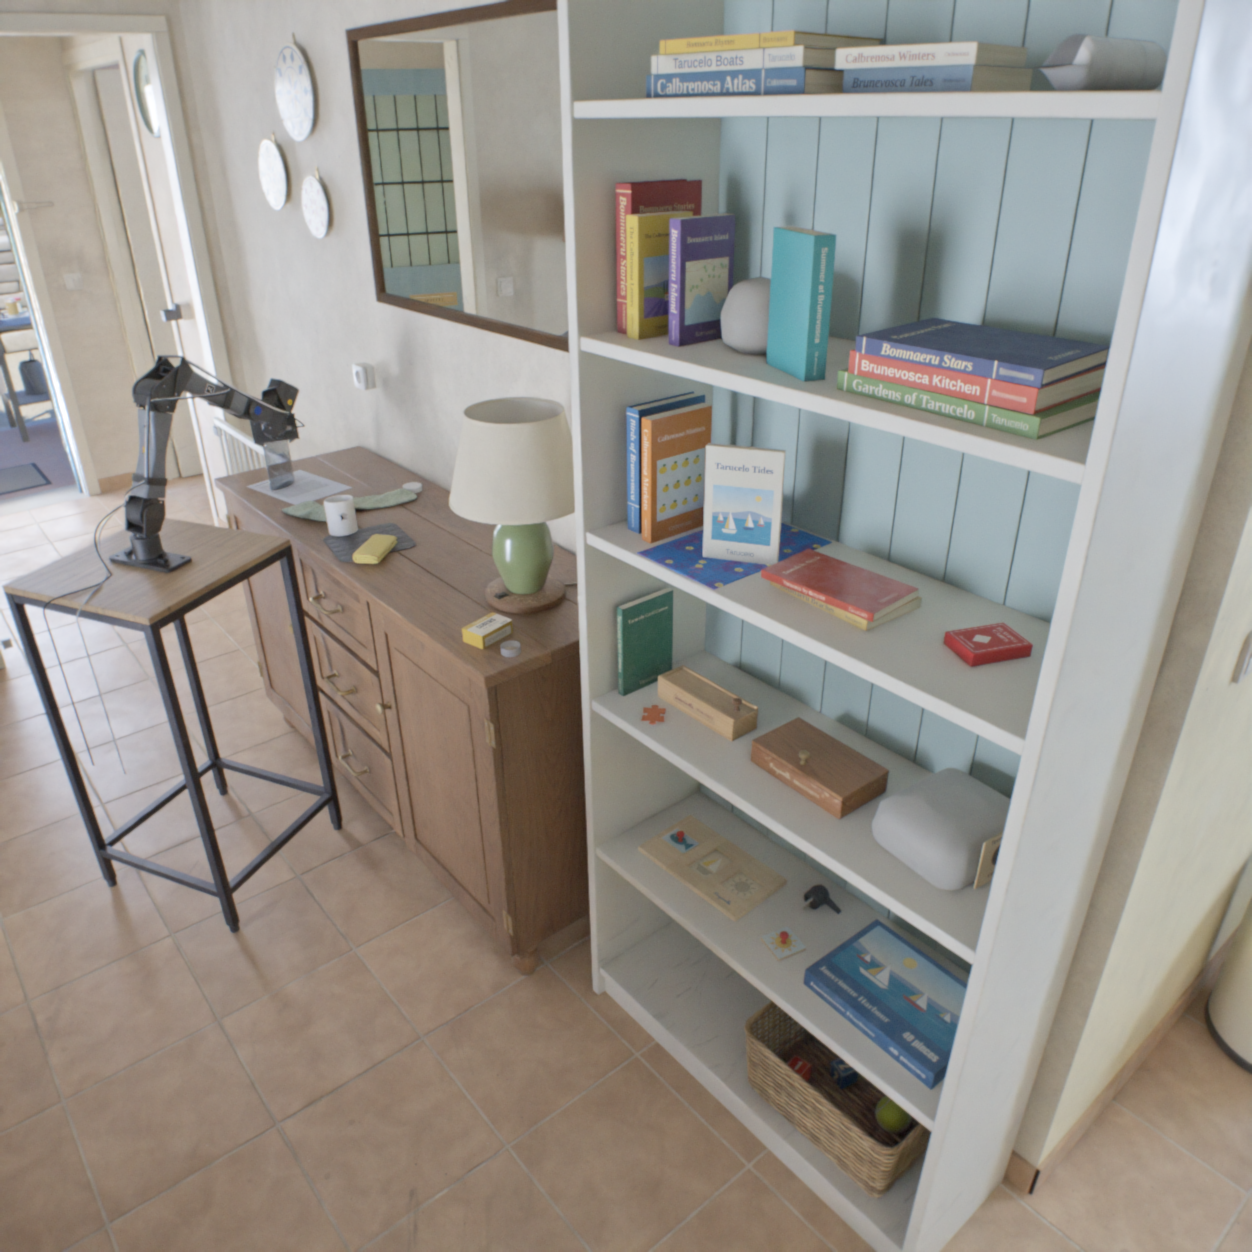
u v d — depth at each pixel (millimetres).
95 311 4864
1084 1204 1740
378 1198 1771
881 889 1365
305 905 2449
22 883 2517
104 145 4598
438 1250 1686
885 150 1320
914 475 1453
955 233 1279
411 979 2236
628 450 1596
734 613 1422
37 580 2114
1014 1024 1424
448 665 1917
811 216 1450
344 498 2393
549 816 2054
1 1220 1721
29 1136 1873
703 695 1747
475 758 1974
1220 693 1335
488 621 1906
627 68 1384
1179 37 758
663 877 1905
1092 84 916
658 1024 2018
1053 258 1189
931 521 1455
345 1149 1858
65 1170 1811
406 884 2516
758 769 1619
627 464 1610
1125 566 1043
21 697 3343
